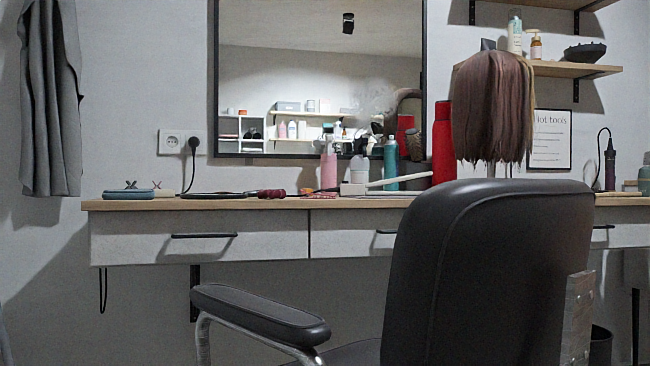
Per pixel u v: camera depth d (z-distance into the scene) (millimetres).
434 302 522
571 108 1967
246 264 1659
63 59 1455
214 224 1268
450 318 532
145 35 1576
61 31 1463
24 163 1426
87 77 1535
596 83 1995
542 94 1934
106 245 1206
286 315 574
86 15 1533
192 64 1612
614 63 2015
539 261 584
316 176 1716
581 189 676
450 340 536
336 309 1737
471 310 539
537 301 601
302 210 1324
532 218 566
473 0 1846
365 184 1503
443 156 1591
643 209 1597
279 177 1684
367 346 1044
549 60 1940
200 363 746
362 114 1733
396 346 538
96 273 1546
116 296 1561
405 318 529
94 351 1546
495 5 1881
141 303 1579
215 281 1635
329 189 1493
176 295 1605
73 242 1529
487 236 532
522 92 1415
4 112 1481
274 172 1680
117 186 1559
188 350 1615
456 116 1488
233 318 628
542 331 619
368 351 1011
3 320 1242
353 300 1752
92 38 1538
